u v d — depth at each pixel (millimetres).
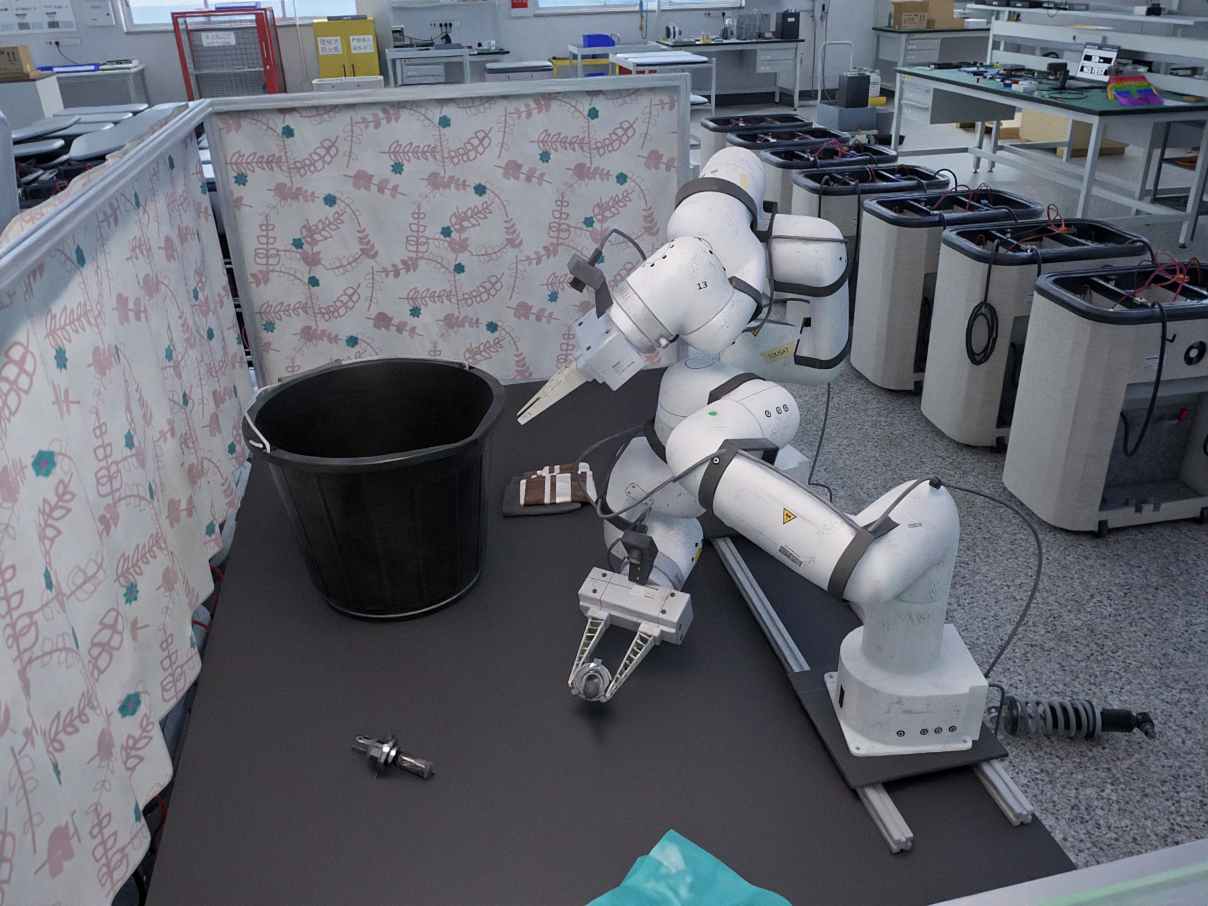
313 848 948
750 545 1420
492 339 1963
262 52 9560
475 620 1275
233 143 1688
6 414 794
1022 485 2952
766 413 1000
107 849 891
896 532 871
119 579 1033
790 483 902
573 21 10612
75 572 887
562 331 1996
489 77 8793
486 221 1848
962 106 6825
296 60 10216
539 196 1856
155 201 1324
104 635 927
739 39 10491
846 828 955
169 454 1233
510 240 1867
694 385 1053
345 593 1248
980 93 6130
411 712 1120
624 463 1149
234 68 9917
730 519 939
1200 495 2895
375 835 961
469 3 10104
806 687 1102
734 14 10926
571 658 1200
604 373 970
